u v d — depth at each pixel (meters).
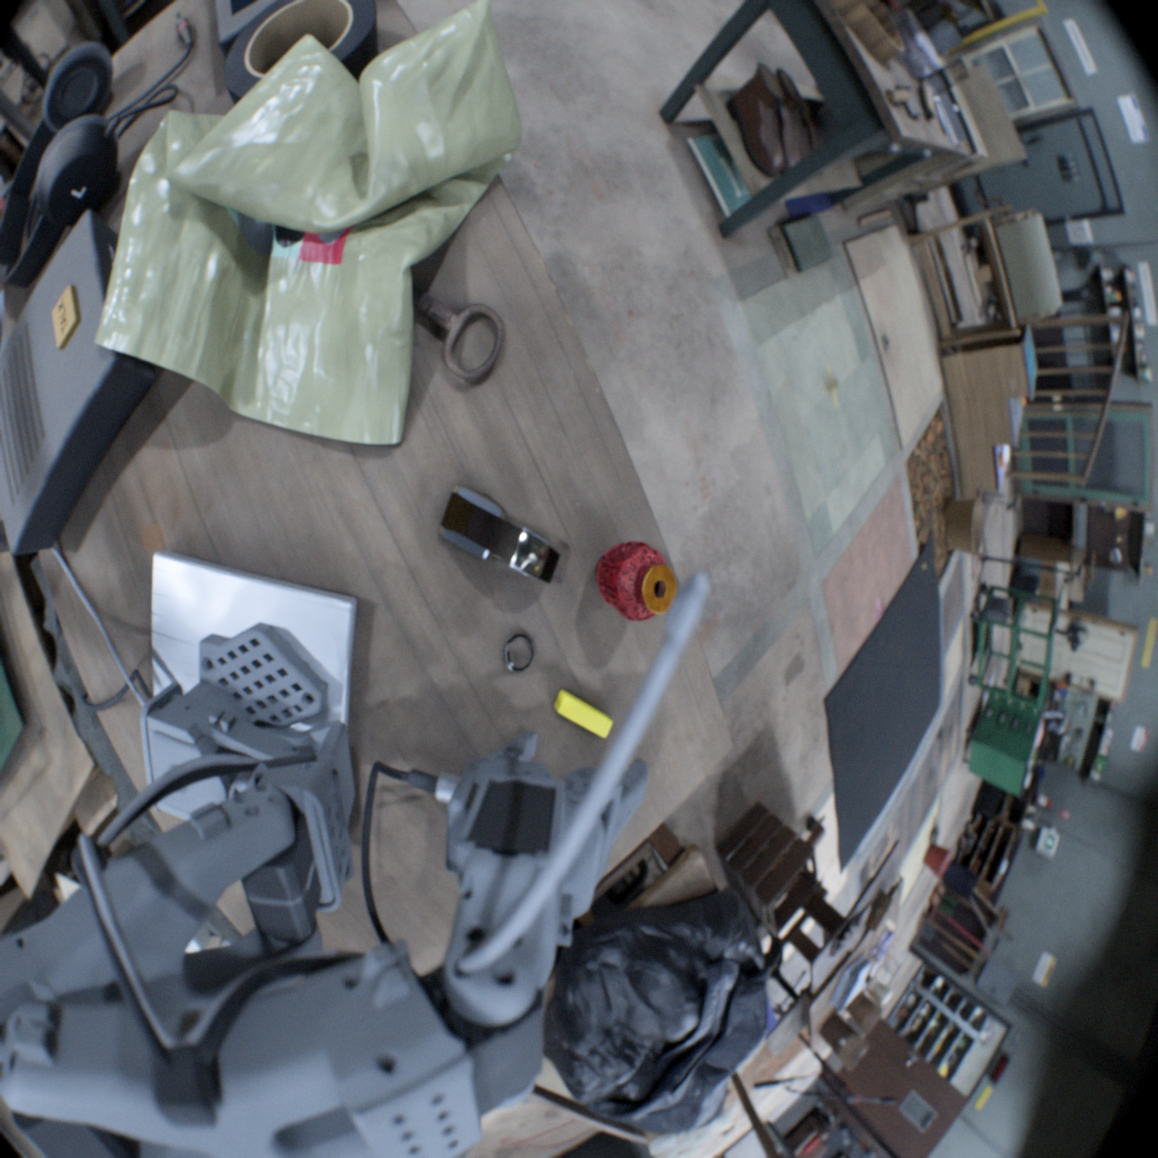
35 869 0.269
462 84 0.158
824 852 1.877
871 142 0.628
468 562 0.260
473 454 0.254
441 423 0.245
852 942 1.014
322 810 0.132
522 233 0.245
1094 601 2.085
